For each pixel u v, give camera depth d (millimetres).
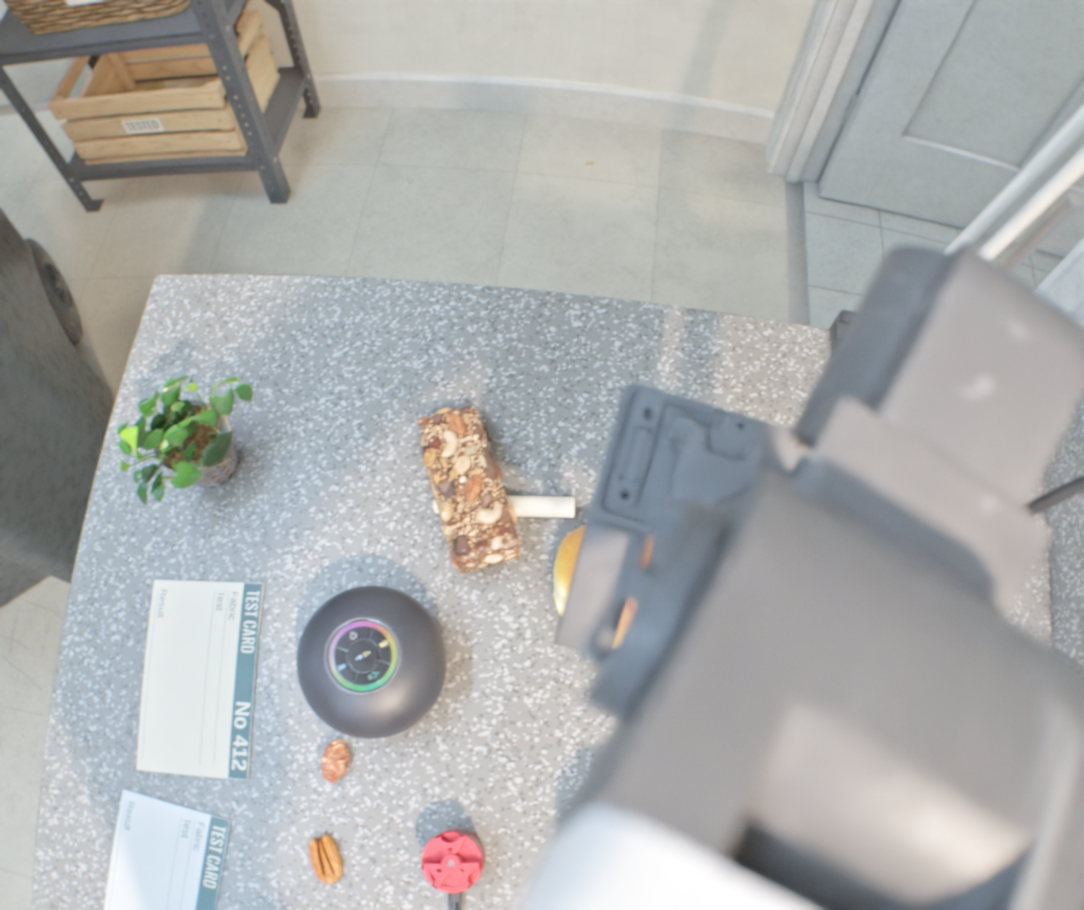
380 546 514
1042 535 144
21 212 1515
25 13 991
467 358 545
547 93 1557
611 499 292
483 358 546
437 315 551
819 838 99
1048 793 96
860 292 1569
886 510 149
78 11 1010
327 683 442
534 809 485
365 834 476
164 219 1520
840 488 150
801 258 1574
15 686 1296
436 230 1539
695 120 1598
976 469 146
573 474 532
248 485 517
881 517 149
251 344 539
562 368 548
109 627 491
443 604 508
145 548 504
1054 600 529
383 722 447
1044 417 141
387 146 1583
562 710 499
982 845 95
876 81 1252
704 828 88
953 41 1128
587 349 552
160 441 454
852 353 172
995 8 1034
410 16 1357
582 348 552
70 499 1180
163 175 1421
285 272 1502
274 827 473
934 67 1186
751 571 101
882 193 1563
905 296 163
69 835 460
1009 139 1332
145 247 1503
